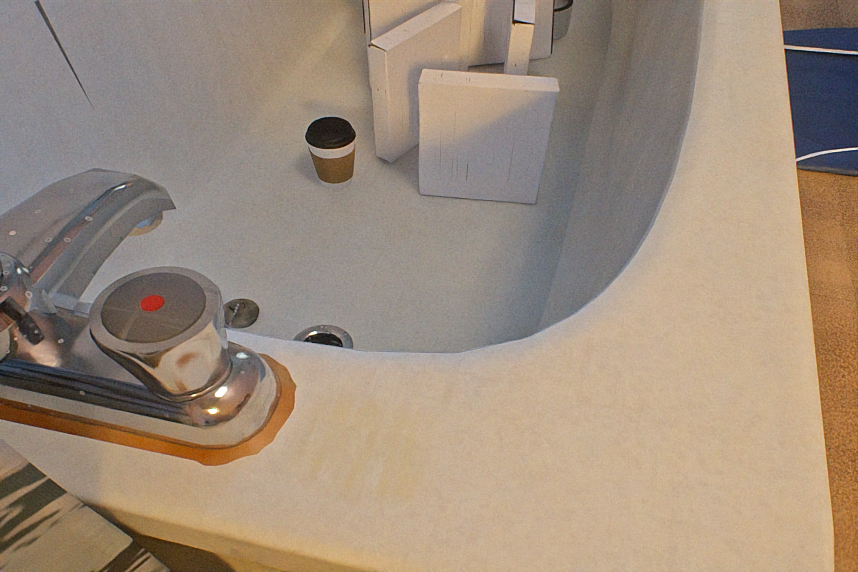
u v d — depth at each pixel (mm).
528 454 305
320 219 984
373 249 944
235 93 1084
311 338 852
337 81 1224
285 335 846
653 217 423
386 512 287
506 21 1213
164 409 291
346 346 833
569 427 314
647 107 791
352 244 951
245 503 290
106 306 260
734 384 330
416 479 296
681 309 361
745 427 314
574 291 863
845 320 1046
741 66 522
